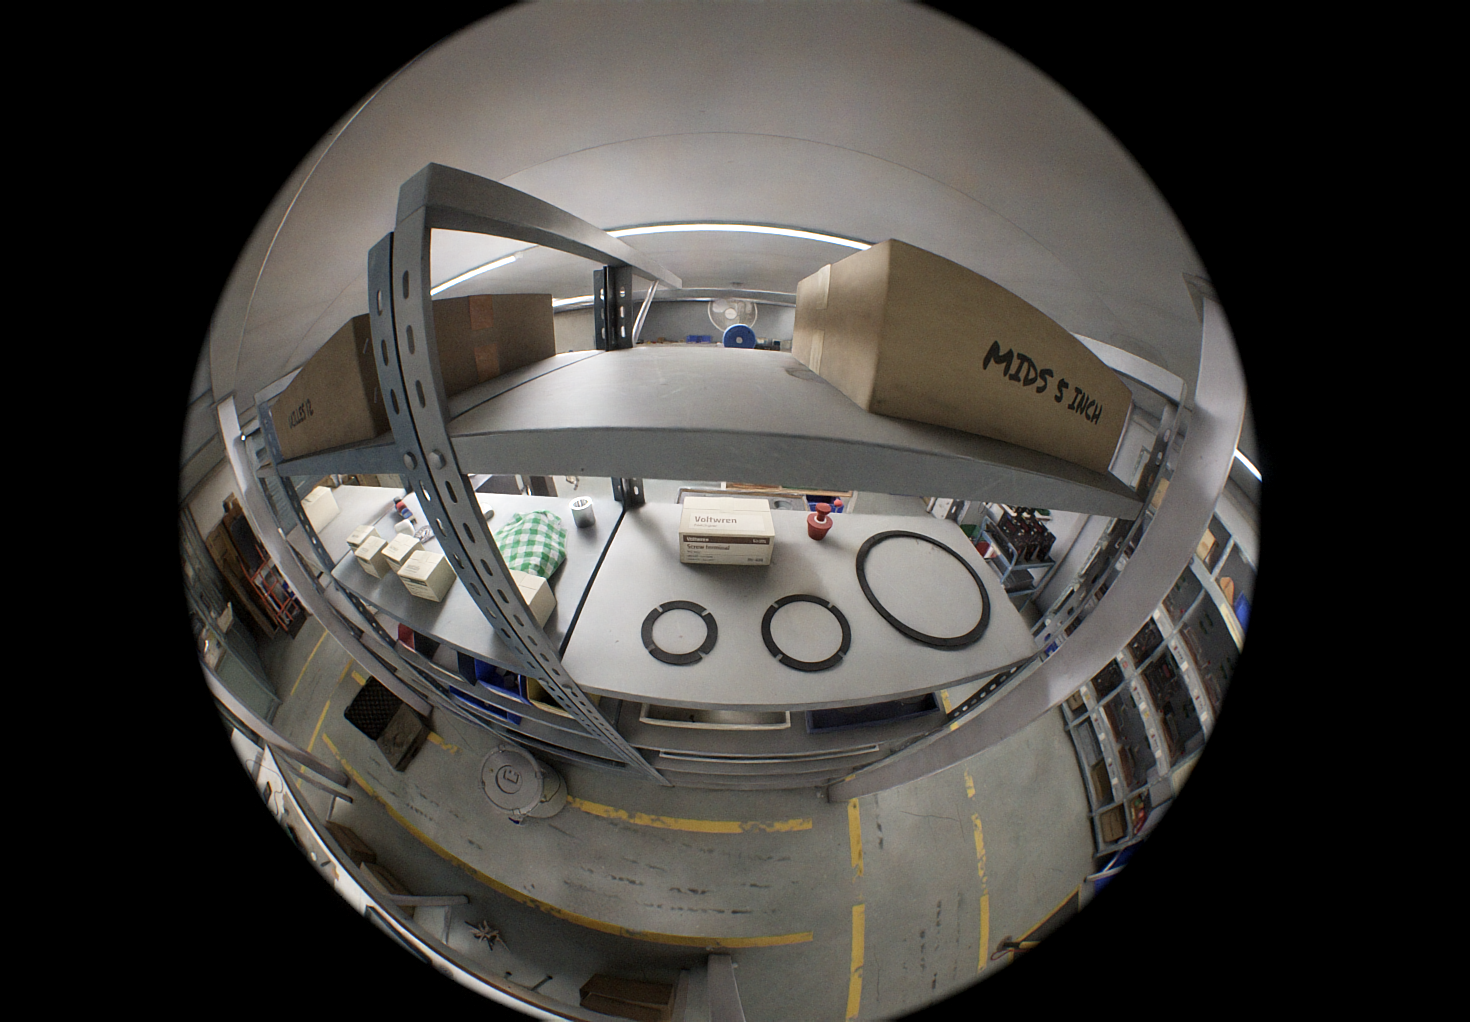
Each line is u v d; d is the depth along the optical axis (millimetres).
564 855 732
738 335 921
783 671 375
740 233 952
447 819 629
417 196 53
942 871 514
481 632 374
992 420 181
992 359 156
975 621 414
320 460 160
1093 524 1394
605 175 405
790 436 147
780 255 1282
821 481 159
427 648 572
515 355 376
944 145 154
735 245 1154
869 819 953
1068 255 215
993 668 329
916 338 160
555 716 558
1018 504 158
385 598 368
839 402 209
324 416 147
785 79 117
